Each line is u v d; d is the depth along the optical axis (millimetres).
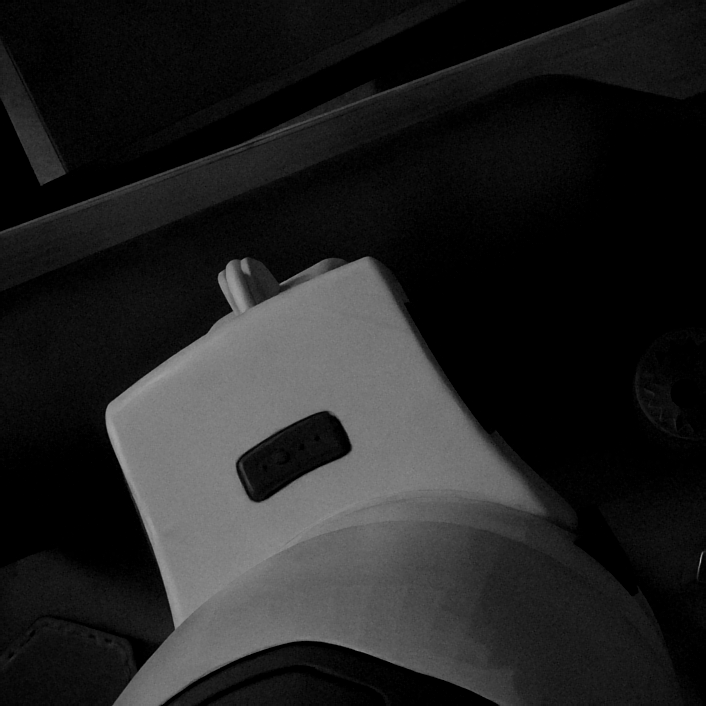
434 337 368
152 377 361
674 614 568
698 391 556
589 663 225
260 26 1254
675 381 556
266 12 1255
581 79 542
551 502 337
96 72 1250
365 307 352
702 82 600
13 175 1145
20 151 1131
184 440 354
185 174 597
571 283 527
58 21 1257
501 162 520
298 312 355
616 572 321
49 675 563
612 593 312
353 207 520
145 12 1257
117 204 596
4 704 562
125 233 594
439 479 339
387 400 346
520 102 532
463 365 539
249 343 356
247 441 350
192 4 1257
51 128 1243
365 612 217
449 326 523
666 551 572
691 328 542
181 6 1257
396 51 1229
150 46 1252
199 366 357
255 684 211
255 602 229
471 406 347
